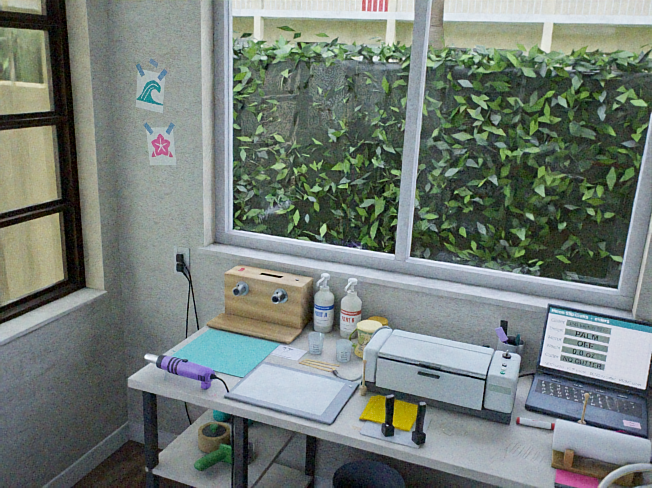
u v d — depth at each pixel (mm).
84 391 2477
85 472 2537
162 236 2453
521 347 1926
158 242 2467
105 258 2478
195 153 2302
